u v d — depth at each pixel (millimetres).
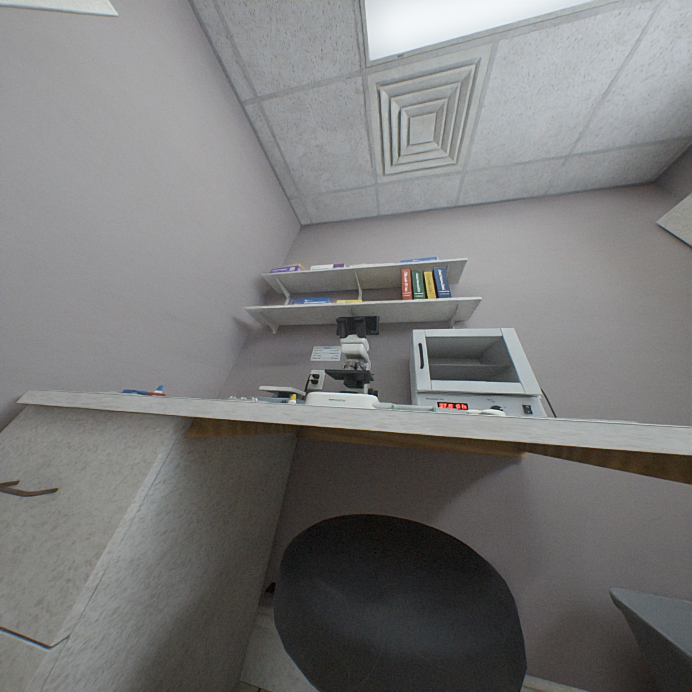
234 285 1160
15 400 490
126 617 311
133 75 733
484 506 643
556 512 610
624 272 1069
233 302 1149
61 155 568
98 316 629
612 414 726
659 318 899
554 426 276
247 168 1291
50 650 245
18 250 499
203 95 1003
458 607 250
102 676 285
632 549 548
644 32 937
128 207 708
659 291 974
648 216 1285
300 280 1265
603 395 764
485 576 308
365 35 991
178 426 394
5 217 484
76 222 591
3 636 258
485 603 261
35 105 529
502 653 225
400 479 717
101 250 640
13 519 337
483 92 1134
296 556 325
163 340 801
